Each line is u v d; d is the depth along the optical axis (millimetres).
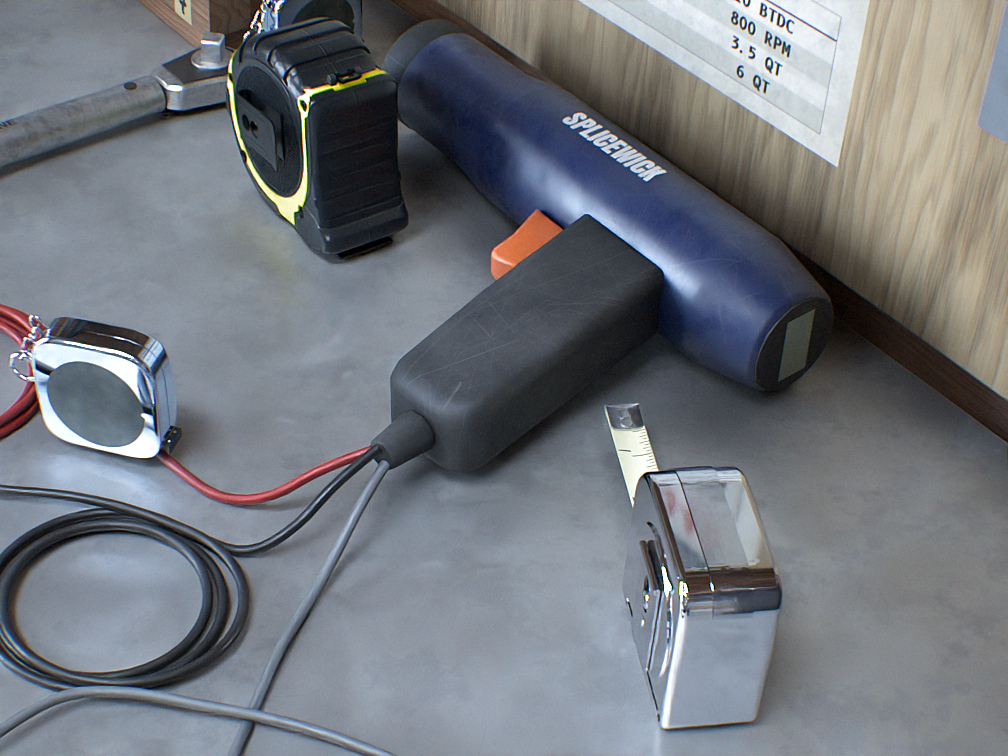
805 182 696
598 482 637
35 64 835
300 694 556
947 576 610
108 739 538
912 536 624
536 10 795
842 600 599
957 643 587
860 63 648
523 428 632
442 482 633
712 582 516
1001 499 641
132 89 787
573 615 588
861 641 586
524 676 567
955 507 637
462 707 556
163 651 566
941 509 636
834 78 661
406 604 588
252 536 607
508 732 549
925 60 622
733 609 517
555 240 676
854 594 602
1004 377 648
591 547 612
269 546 596
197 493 621
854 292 720
